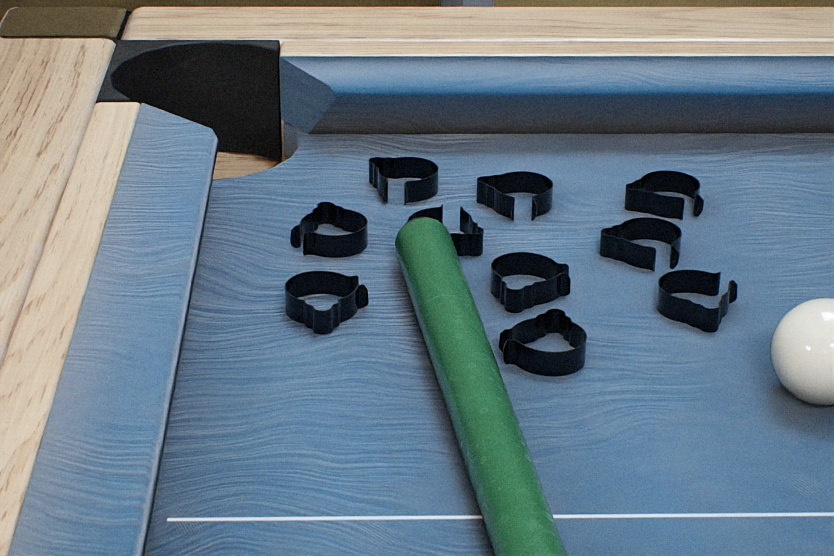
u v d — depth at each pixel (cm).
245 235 92.5
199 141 93.8
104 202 86.0
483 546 68.4
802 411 77.4
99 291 78.1
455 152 102.5
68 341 74.0
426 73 102.8
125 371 72.2
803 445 75.0
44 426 68.2
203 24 109.2
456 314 79.3
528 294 85.1
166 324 76.0
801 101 102.3
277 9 111.9
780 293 87.3
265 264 89.5
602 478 72.6
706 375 80.1
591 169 100.5
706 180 99.3
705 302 86.4
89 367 72.3
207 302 85.9
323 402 77.7
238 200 96.3
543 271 88.1
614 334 83.4
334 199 96.6
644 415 77.0
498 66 103.8
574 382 79.5
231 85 107.5
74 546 61.5
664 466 73.5
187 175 89.8
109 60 104.3
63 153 91.4
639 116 103.4
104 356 73.2
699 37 108.1
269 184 98.2
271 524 69.5
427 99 101.4
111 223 84.2
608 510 70.6
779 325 77.1
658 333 83.5
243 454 74.0
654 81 102.3
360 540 68.6
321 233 92.8
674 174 97.2
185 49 106.2
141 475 65.7
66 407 69.4
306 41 106.8
